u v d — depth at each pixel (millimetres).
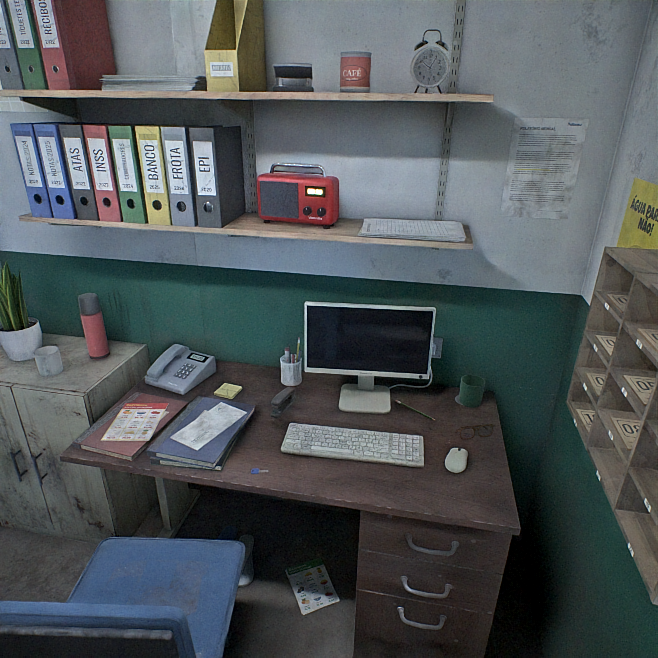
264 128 1630
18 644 977
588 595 1343
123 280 1985
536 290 1670
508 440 1933
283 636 1728
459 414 1708
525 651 1691
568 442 1630
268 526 2180
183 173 1466
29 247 2011
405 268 1730
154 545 1510
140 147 1460
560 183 1518
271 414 1679
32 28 1385
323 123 1586
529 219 1581
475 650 1496
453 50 1420
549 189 1531
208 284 1915
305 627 1759
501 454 1513
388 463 1460
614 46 1353
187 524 2184
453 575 1387
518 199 1561
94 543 2079
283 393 1712
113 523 1971
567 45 1373
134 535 2124
